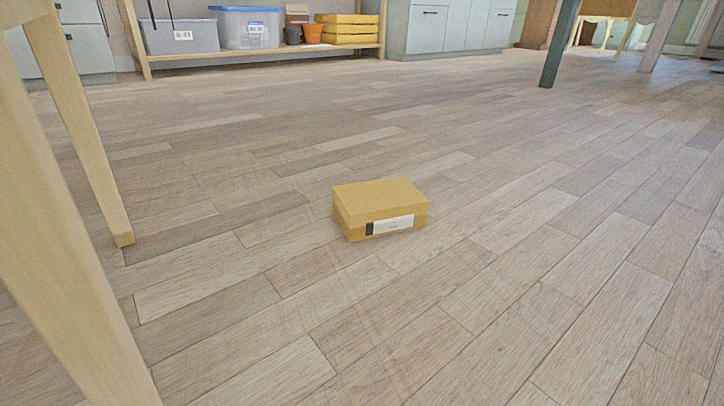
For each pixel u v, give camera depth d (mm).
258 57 2430
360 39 2534
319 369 388
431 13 2490
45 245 163
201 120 1194
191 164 868
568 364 401
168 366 384
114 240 584
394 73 2151
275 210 687
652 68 2483
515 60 2933
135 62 1955
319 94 1586
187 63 2158
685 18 3832
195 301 471
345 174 842
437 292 500
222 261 546
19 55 1415
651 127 1276
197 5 2069
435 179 832
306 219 661
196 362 390
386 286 508
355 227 589
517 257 576
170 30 1764
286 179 809
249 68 2177
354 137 1080
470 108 1442
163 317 445
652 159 989
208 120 1196
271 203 710
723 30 3535
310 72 2100
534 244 609
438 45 2738
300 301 477
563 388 375
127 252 557
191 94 1527
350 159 925
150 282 499
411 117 1295
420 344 421
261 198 727
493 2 2956
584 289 512
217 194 737
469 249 592
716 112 1515
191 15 2071
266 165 876
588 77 2259
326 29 2472
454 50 2889
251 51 2034
